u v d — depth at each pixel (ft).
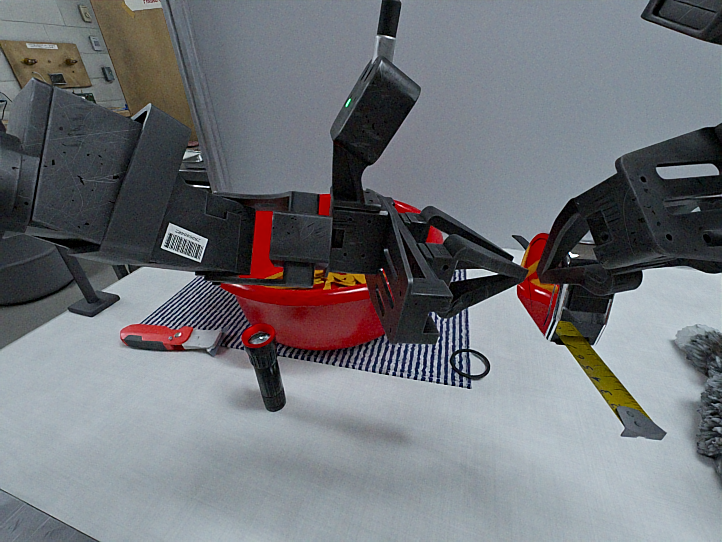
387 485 1.143
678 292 2.020
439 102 2.226
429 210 0.822
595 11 1.774
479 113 2.183
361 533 1.028
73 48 9.902
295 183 2.898
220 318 1.933
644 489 1.106
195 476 1.191
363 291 1.342
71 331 1.899
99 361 1.690
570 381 1.487
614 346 1.659
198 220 0.590
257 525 1.055
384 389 1.484
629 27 1.762
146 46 5.170
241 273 0.676
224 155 2.990
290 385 1.521
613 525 1.024
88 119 0.459
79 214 0.449
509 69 2.016
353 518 1.063
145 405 1.455
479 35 1.981
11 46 8.583
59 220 0.432
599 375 0.684
